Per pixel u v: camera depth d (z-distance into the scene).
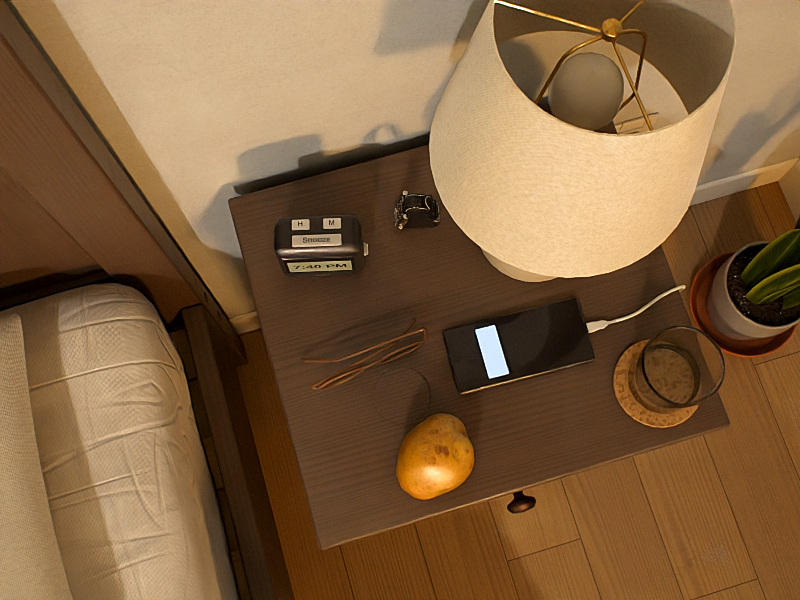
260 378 1.617
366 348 0.985
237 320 1.565
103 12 0.725
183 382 1.187
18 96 0.683
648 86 1.161
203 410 1.268
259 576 1.147
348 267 1.000
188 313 1.234
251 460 1.283
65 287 1.076
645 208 0.725
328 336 1.021
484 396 1.004
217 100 0.896
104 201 0.880
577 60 0.720
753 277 1.490
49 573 0.868
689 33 0.755
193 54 0.813
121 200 0.889
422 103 1.027
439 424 0.934
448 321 1.025
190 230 1.170
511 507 1.062
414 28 0.877
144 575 0.943
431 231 1.053
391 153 1.127
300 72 0.892
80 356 1.000
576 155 0.652
